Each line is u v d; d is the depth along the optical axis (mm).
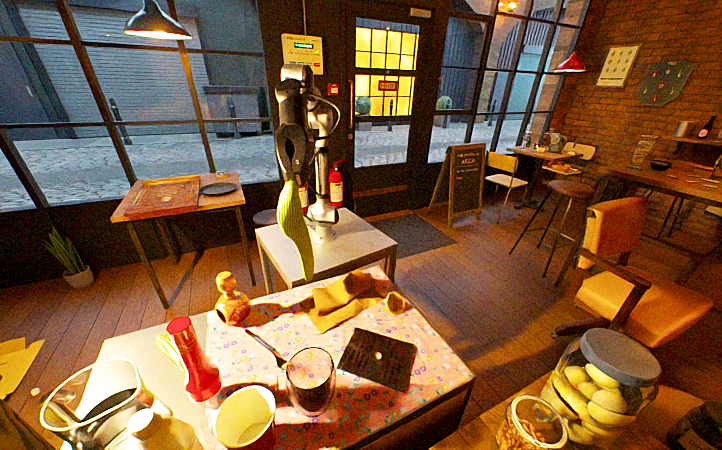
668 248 1601
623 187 3372
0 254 1967
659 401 694
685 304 1442
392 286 838
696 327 1915
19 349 1605
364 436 483
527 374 1567
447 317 1933
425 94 2872
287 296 787
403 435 555
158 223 2185
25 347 1618
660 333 1284
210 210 1762
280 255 1004
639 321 1343
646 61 3202
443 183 3224
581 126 3910
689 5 2844
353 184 3016
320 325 692
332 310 741
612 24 3403
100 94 1820
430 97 2921
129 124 1962
